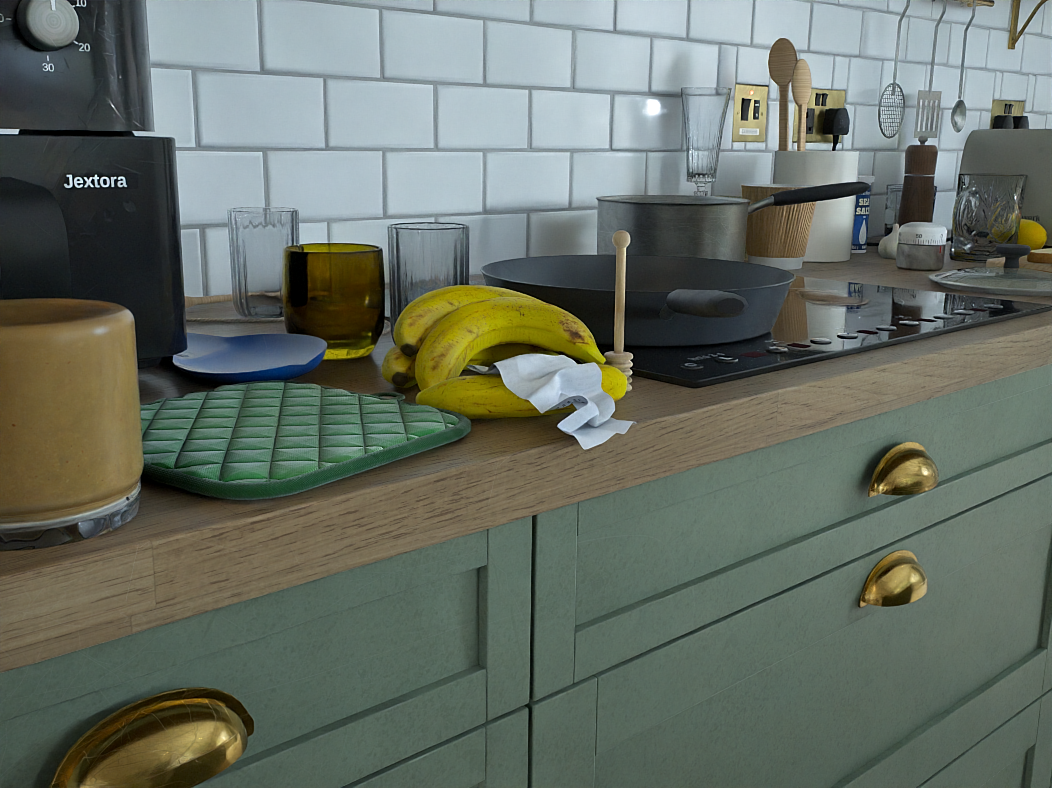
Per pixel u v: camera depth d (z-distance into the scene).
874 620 1.038
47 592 0.452
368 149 1.265
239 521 0.507
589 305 0.893
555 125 1.451
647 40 1.539
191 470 0.544
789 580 0.909
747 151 1.737
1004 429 1.158
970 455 1.114
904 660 1.095
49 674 0.498
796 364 0.864
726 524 0.848
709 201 1.395
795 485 0.905
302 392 0.707
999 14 2.195
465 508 0.600
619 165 1.545
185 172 1.121
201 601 0.501
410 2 1.267
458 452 0.620
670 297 0.814
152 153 0.707
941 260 1.523
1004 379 1.118
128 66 0.695
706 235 1.256
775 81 1.619
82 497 0.472
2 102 0.639
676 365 0.836
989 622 1.219
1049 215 1.716
